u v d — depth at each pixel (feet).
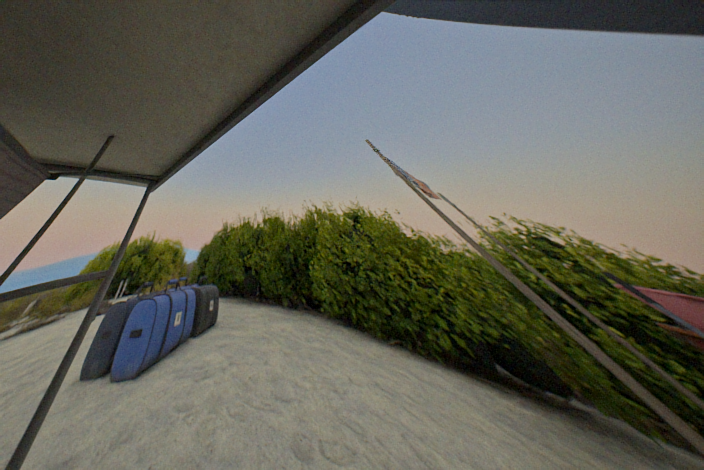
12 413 5.173
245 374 4.598
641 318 11.163
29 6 0.857
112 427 3.714
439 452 3.887
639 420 10.610
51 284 1.649
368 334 9.588
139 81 1.149
